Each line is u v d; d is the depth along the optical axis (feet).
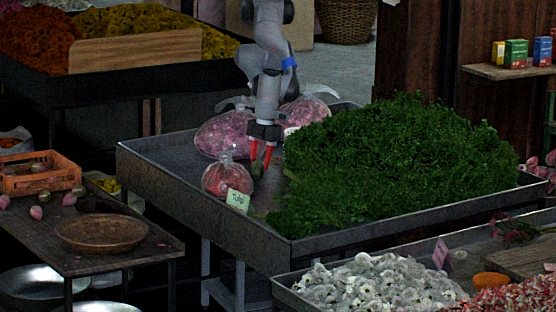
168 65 20.374
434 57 19.456
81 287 18.961
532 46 20.366
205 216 16.314
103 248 16.207
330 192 15.290
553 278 12.734
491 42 19.933
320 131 16.825
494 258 14.961
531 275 14.504
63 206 18.071
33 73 19.834
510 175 16.342
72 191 18.453
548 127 20.649
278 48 17.856
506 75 19.219
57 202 18.218
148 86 20.335
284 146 17.391
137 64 20.171
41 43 20.541
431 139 16.271
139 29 21.597
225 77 20.981
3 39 21.514
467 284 14.720
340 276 14.162
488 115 20.255
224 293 20.170
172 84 20.535
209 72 20.813
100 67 19.873
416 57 19.289
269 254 15.151
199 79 20.754
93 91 19.890
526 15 20.153
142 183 17.667
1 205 17.891
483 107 20.166
